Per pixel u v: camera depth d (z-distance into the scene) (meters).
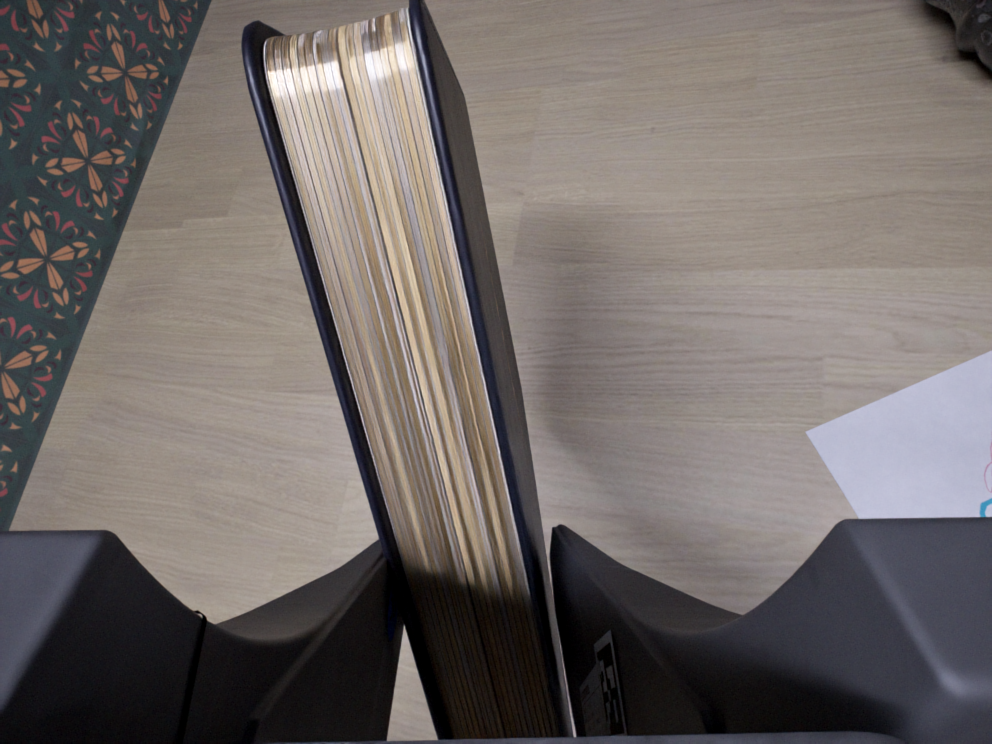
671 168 0.460
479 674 0.128
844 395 0.372
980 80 0.409
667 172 0.460
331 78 0.094
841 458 0.360
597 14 0.533
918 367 0.364
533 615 0.123
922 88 0.420
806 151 0.431
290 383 0.505
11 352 0.544
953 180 0.393
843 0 0.462
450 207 0.097
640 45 0.507
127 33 0.632
